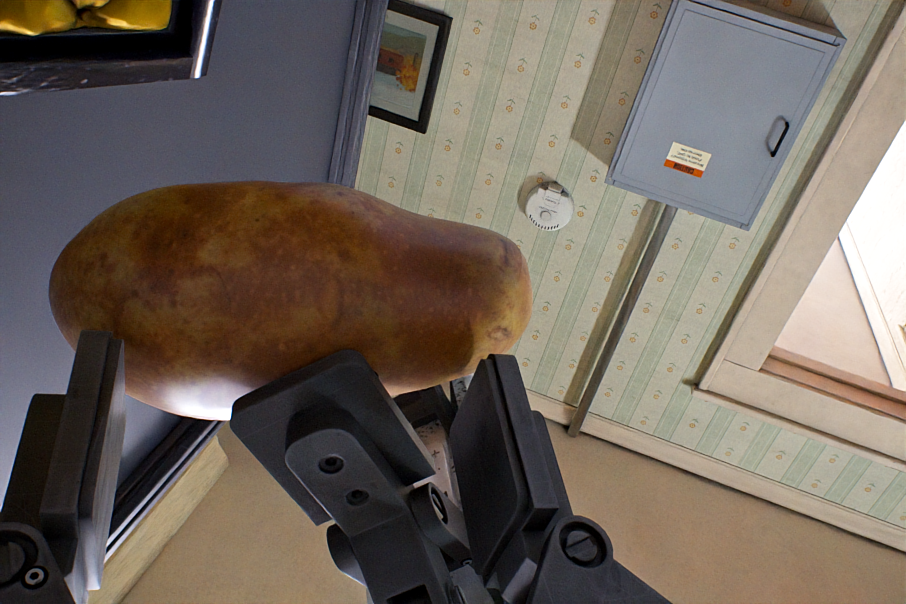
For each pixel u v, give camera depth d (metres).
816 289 3.649
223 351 0.162
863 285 3.716
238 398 0.168
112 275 0.157
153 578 1.638
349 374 0.163
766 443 2.242
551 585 0.134
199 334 0.159
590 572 0.138
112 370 0.139
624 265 2.086
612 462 2.296
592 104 1.900
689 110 1.735
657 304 2.117
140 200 0.166
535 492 0.144
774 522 2.254
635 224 2.021
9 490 0.126
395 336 0.169
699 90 1.709
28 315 0.548
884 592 2.130
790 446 2.226
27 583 0.111
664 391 2.246
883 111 1.726
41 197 0.518
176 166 0.669
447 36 1.896
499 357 0.167
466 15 1.875
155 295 0.157
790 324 3.295
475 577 0.207
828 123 1.784
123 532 0.759
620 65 1.839
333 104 0.980
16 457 0.130
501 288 0.174
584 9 1.800
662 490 2.249
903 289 3.322
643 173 1.830
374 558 0.179
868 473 2.203
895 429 2.094
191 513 1.793
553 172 2.010
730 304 2.062
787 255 1.939
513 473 0.148
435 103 2.002
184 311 0.157
